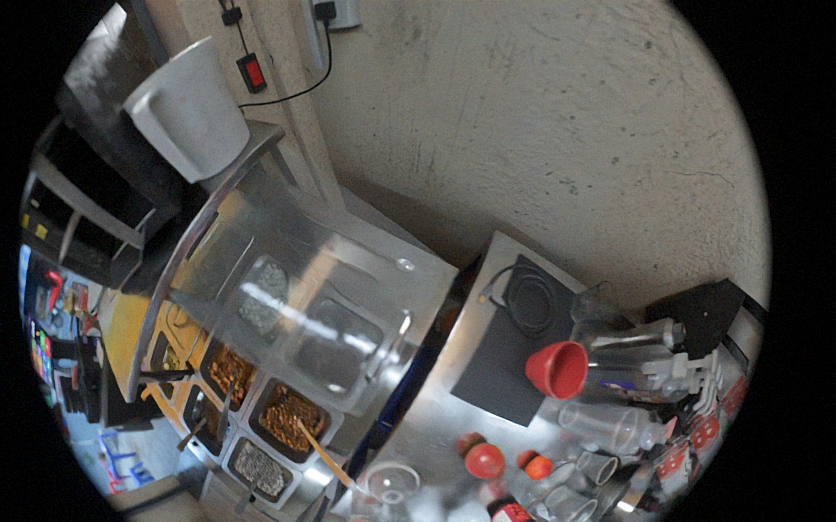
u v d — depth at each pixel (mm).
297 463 240
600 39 78
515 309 347
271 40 240
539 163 333
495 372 318
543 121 257
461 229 687
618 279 397
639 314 408
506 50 187
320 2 163
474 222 618
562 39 119
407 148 498
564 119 228
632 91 102
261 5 150
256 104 319
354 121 491
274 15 191
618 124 162
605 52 89
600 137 204
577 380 233
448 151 442
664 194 161
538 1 87
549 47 143
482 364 324
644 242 262
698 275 142
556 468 197
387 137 495
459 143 407
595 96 158
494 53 202
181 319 324
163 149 107
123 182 158
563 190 343
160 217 165
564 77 170
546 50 151
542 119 256
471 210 579
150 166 127
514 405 292
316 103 477
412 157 518
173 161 126
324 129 571
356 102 428
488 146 373
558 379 272
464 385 312
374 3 183
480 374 318
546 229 463
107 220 74
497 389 306
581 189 310
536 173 356
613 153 205
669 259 217
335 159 695
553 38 127
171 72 71
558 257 513
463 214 615
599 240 366
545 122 257
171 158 122
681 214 143
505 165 389
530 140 305
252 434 252
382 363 270
